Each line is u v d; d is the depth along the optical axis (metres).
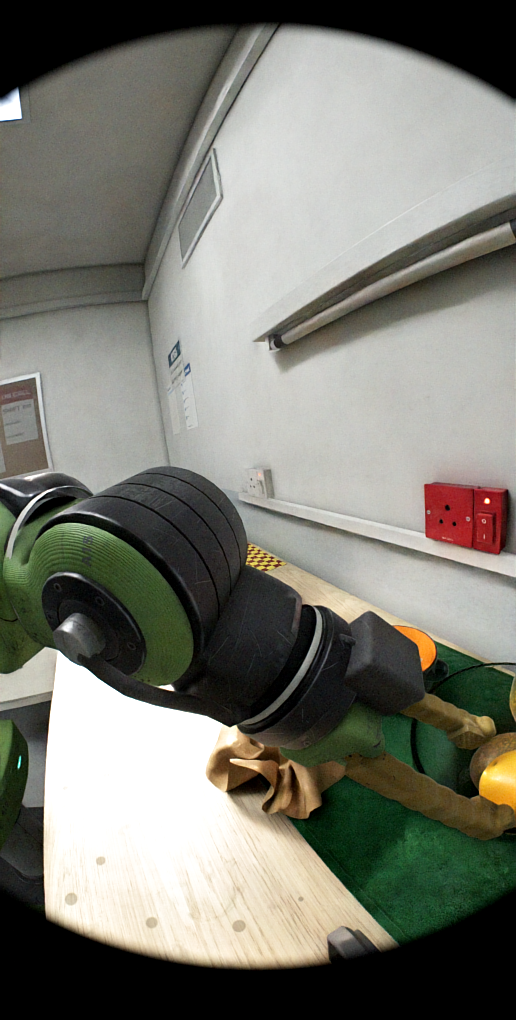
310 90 0.365
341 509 0.681
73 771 0.300
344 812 0.233
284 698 0.106
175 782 0.296
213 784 0.292
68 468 1.941
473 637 0.424
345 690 0.110
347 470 0.638
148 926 0.125
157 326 1.858
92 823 0.229
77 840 0.204
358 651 0.114
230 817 0.247
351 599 0.680
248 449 1.033
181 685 0.107
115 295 1.892
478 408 0.363
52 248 1.453
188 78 0.595
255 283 0.768
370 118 0.310
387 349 0.475
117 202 1.247
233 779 0.270
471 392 0.366
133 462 2.135
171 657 0.095
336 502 0.692
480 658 0.405
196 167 0.868
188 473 0.146
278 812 0.249
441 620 0.482
